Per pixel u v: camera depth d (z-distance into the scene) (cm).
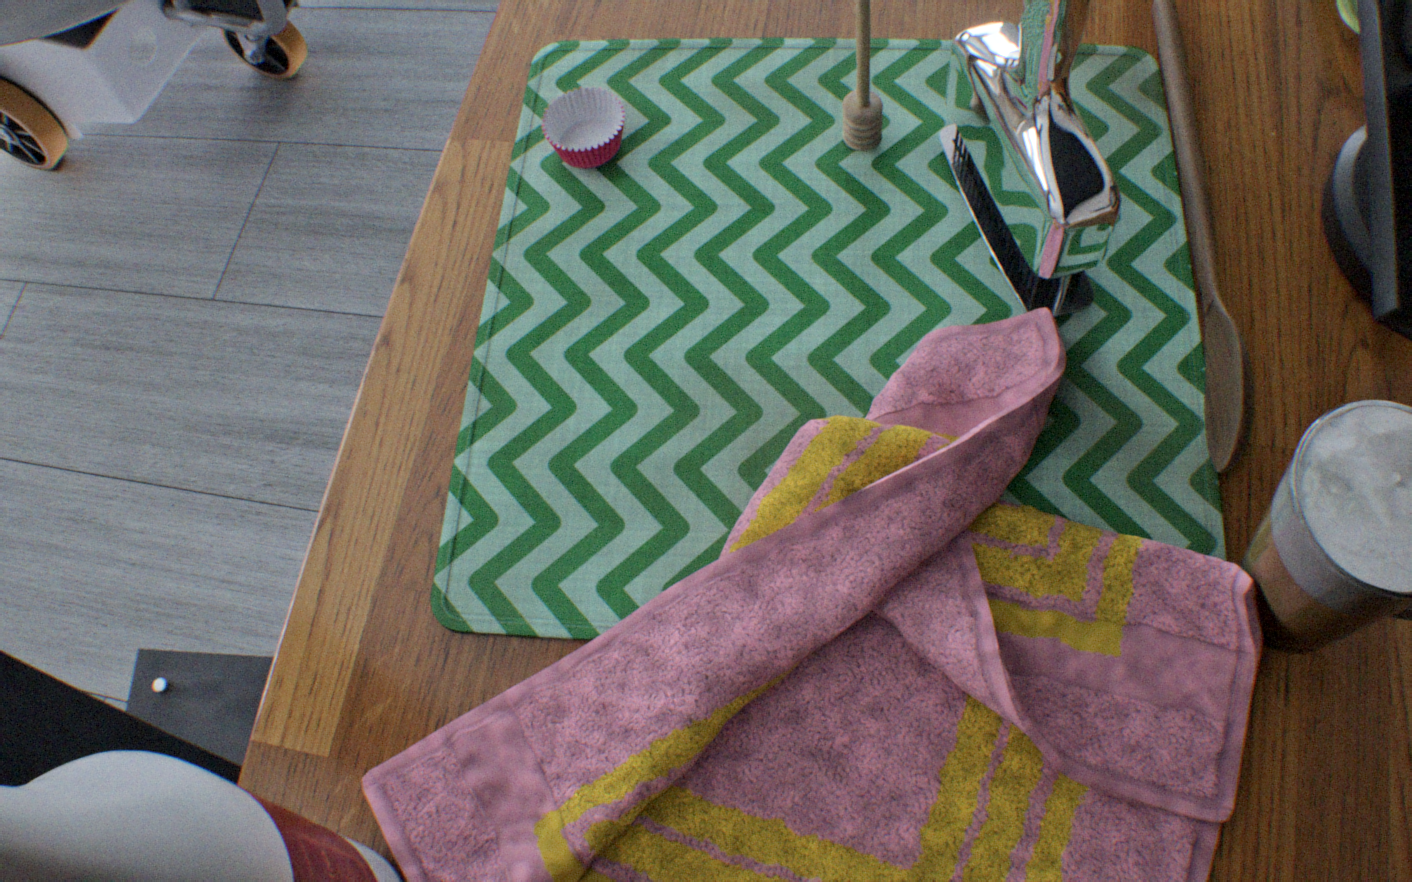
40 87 172.1
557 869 44.3
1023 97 49.0
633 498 52.7
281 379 165.6
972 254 56.9
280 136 186.3
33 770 86.9
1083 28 45.1
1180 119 57.4
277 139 186.1
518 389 55.7
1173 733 45.6
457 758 48.1
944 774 46.2
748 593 48.0
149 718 143.5
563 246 59.0
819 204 58.9
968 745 46.6
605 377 55.5
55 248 180.9
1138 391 53.0
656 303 57.1
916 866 44.7
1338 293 54.6
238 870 30.4
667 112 62.3
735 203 59.3
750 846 45.6
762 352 55.4
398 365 57.2
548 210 60.1
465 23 193.6
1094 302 55.2
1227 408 50.2
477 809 47.1
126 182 185.6
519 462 54.0
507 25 66.7
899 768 46.5
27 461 163.5
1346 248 53.7
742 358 55.4
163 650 147.5
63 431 165.2
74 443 164.1
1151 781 44.8
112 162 188.0
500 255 59.1
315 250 175.2
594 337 56.6
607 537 52.0
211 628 149.7
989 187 54.2
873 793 46.1
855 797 46.1
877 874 44.7
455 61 189.8
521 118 63.1
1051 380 49.3
